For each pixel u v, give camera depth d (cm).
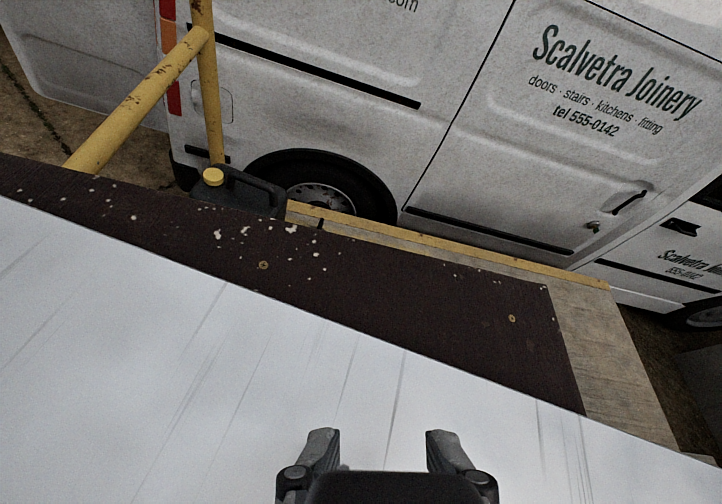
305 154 133.9
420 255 27.3
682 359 230.3
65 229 18.5
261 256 22.9
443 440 12.2
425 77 109.0
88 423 14.2
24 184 20.7
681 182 135.3
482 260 144.0
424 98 114.0
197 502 13.8
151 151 200.5
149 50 119.9
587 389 122.1
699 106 114.1
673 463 21.6
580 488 18.9
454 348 23.3
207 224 23.0
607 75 107.7
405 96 113.7
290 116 121.5
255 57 106.9
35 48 120.4
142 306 17.4
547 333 26.7
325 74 110.2
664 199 142.8
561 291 147.9
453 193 146.6
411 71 108.6
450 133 123.0
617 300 216.7
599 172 133.3
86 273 17.5
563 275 154.0
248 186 93.7
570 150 126.1
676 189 137.9
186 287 18.7
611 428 21.7
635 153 126.9
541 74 107.8
